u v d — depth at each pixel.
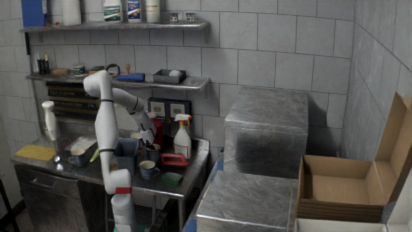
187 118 1.946
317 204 0.536
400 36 0.826
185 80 1.912
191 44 1.923
